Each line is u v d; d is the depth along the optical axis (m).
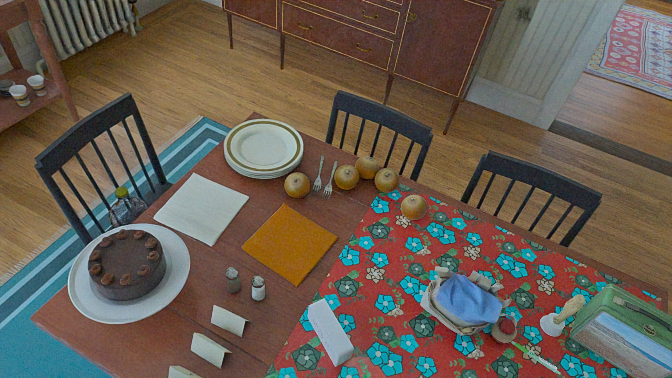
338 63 3.344
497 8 2.304
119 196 1.413
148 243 1.080
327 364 1.111
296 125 2.832
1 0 2.010
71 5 2.778
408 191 1.526
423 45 2.551
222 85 3.027
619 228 2.529
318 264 1.301
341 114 2.950
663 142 3.103
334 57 3.392
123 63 3.077
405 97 3.146
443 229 1.432
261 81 3.100
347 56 2.842
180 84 2.988
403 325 1.200
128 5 3.148
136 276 1.031
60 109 2.710
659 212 2.645
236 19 3.616
